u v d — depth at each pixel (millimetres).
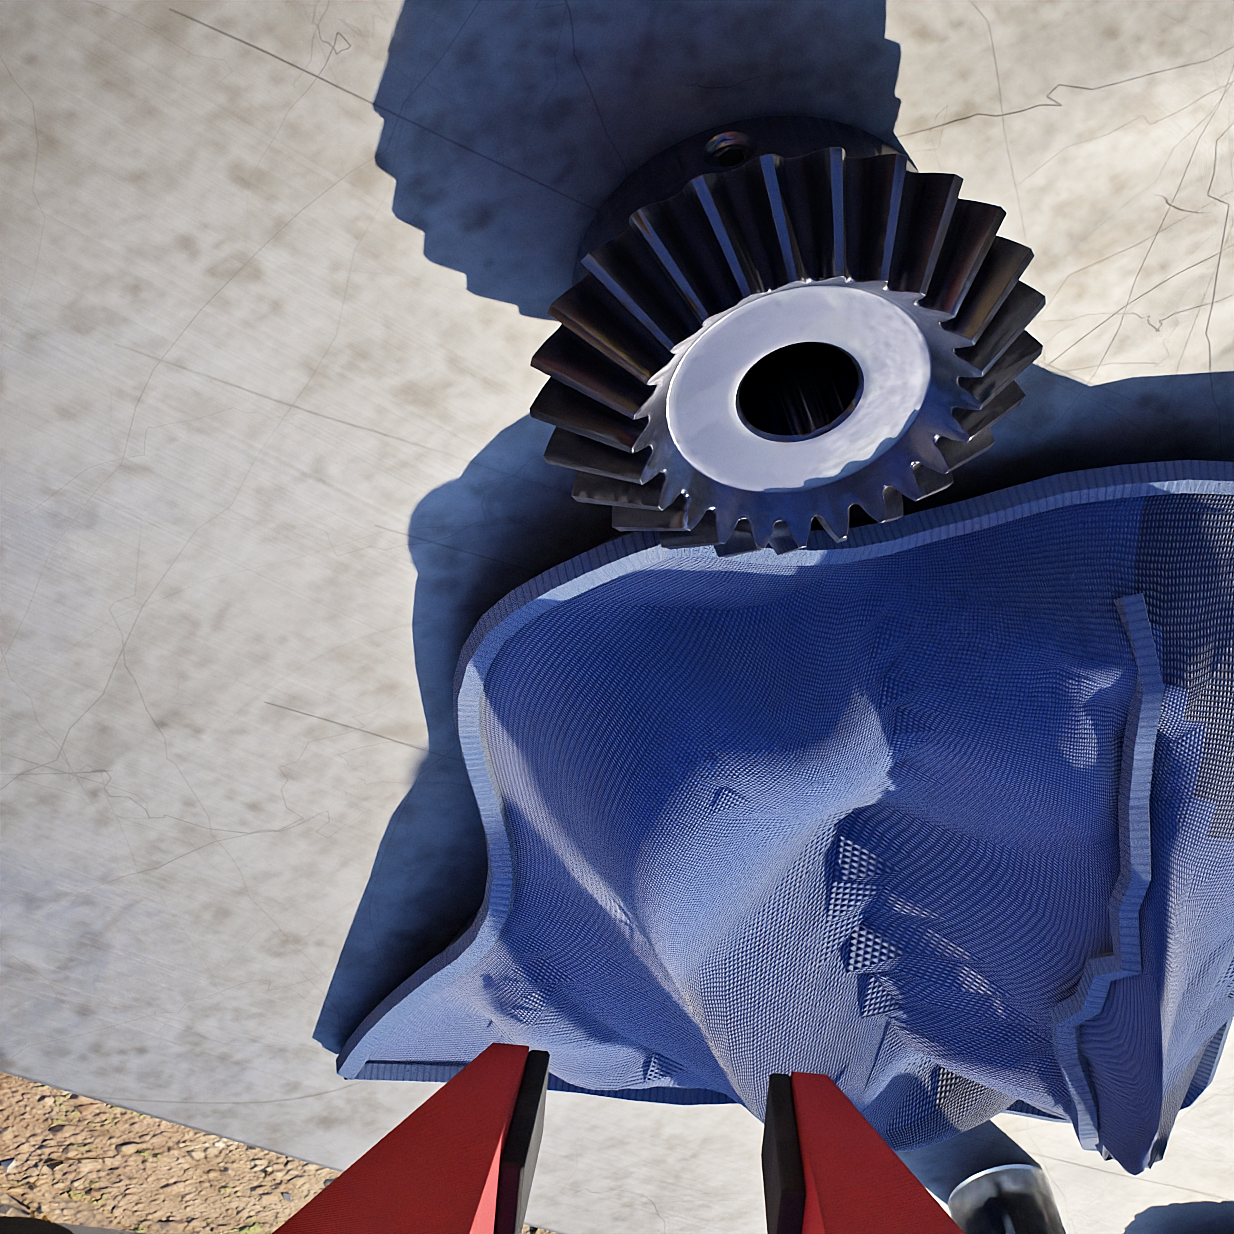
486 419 244
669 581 254
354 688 271
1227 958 294
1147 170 234
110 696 265
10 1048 312
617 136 220
